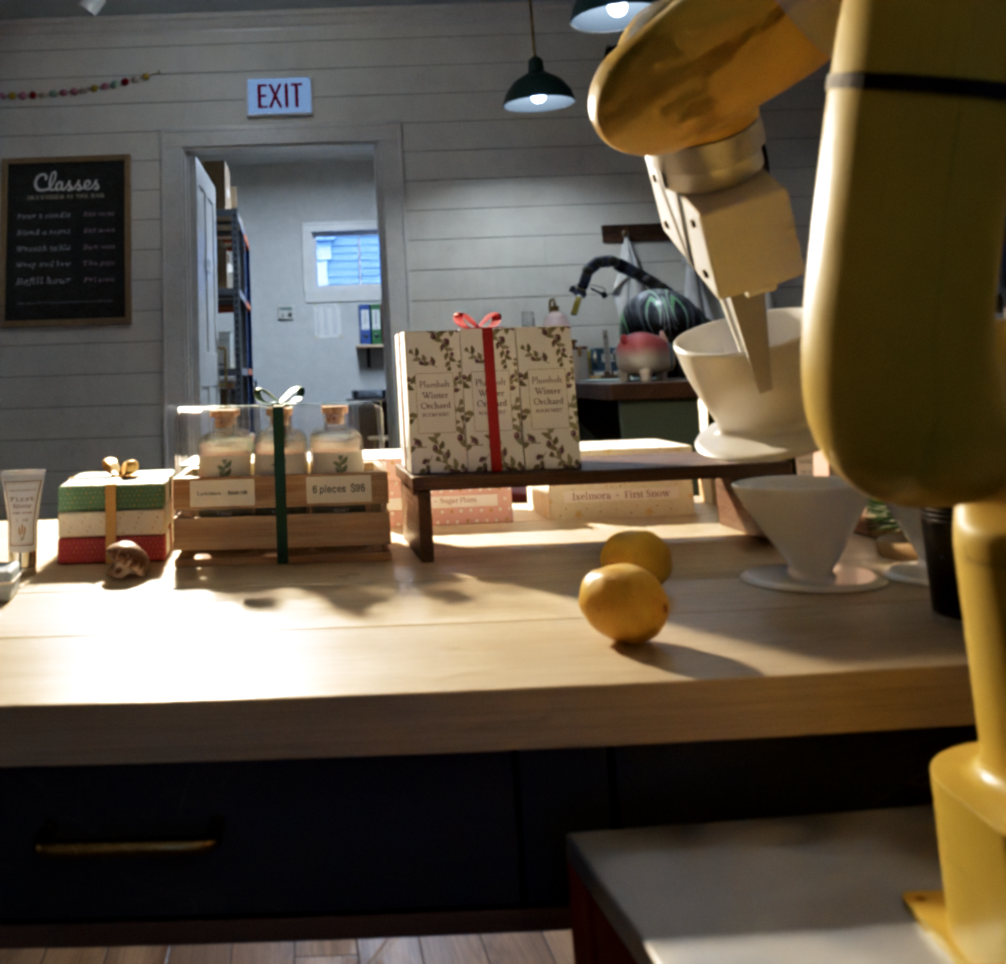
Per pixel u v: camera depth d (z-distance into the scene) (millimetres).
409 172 5140
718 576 965
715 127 629
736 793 695
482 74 5239
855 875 549
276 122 5193
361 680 686
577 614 844
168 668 730
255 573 1071
